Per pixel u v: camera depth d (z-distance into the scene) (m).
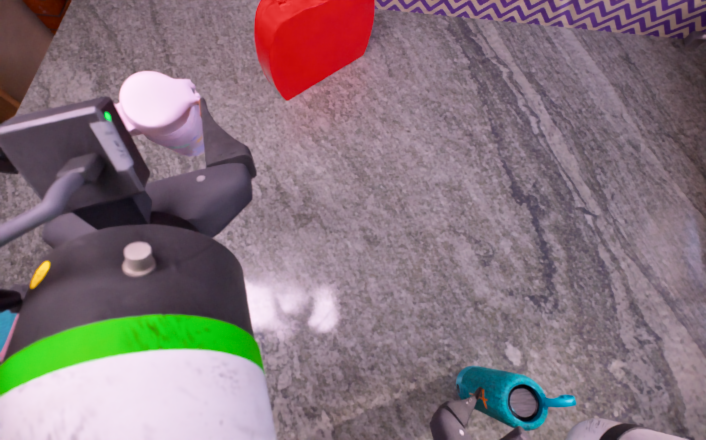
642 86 0.853
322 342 0.659
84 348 0.113
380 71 0.861
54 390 0.104
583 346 0.660
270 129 0.806
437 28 0.907
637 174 0.777
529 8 0.875
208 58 0.870
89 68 0.857
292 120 0.814
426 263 0.709
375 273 0.702
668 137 0.808
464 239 0.726
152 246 0.150
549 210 0.748
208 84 0.845
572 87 0.851
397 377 0.641
